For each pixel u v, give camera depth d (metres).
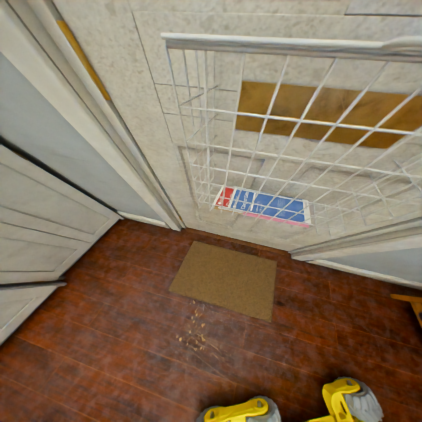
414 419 0.549
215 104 0.233
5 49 0.195
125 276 0.844
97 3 0.165
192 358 0.636
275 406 0.521
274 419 0.480
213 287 0.817
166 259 0.917
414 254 0.479
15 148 0.505
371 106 0.184
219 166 0.373
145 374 0.601
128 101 0.266
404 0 0.120
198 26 0.162
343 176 0.309
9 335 0.662
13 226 0.544
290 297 0.801
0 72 0.246
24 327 0.685
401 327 0.729
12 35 0.178
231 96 0.217
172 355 0.640
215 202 0.372
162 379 0.594
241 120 0.242
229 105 0.229
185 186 0.506
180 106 0.138
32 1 0.170
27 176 0.536
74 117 0.278
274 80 0.188
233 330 0.702
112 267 0.875
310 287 0.837
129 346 0.654
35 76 0.221
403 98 0.170
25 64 0.207
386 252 0.520
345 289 0.836
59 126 0.337
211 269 0.880
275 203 0.374
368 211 0.381
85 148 0.394
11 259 0.576
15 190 0.521
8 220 0.526
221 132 0.276
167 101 0.248
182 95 0.233
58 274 0.768
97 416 0.531
